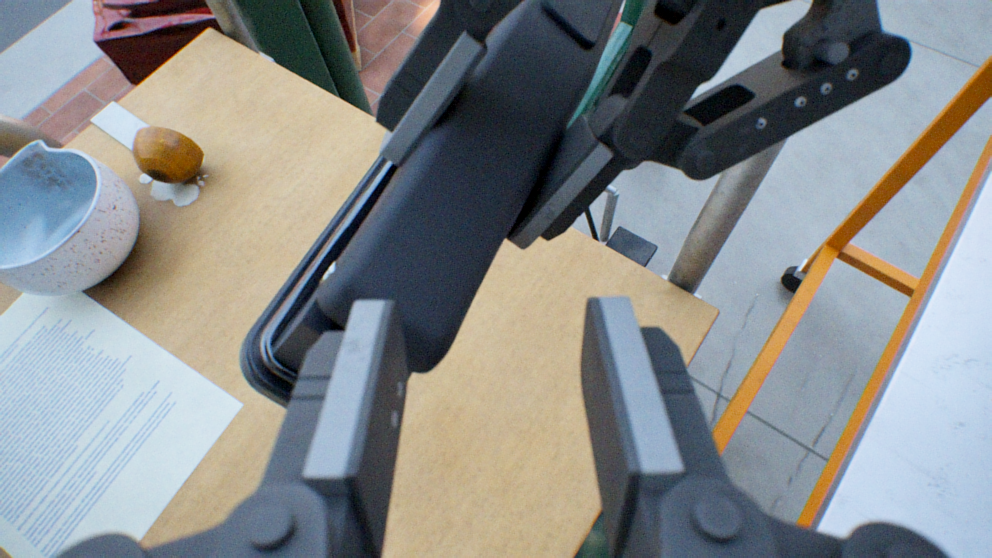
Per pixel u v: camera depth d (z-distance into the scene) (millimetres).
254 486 394
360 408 77
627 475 70
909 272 1233
